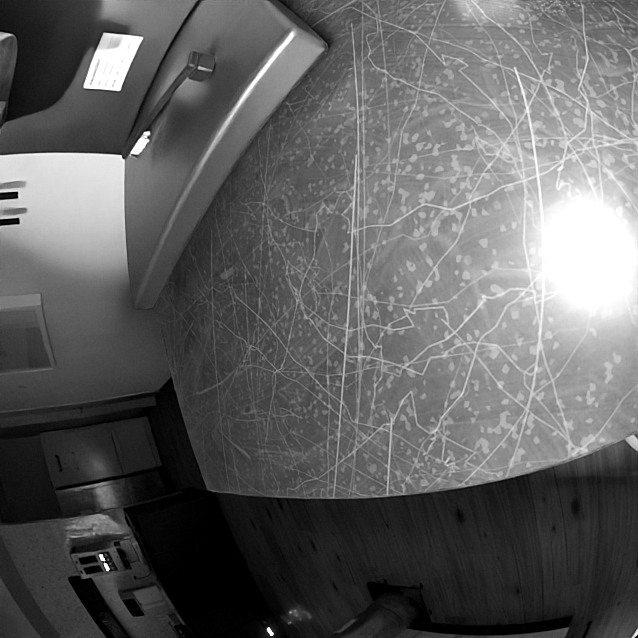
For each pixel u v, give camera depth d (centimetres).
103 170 57.2
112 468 340.7
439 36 8.2
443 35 8.0
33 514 265.1
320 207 13.5
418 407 10.7
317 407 14.5
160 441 379.5
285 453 16.6
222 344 20.6
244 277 18.1
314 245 13.9
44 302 89.1
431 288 10.1
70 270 82.4
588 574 50.9
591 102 5.1
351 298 12.6
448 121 8.8
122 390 246.2
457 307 9.5
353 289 12.5
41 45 12.4
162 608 200.4
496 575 81.3
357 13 10.5
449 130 8.9
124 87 24.0
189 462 298.7
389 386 11.6
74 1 10.2
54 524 182.1
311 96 13.3
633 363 5.4
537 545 71.8
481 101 7.8
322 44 10.6
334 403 13.7
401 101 10.0
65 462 299.3
